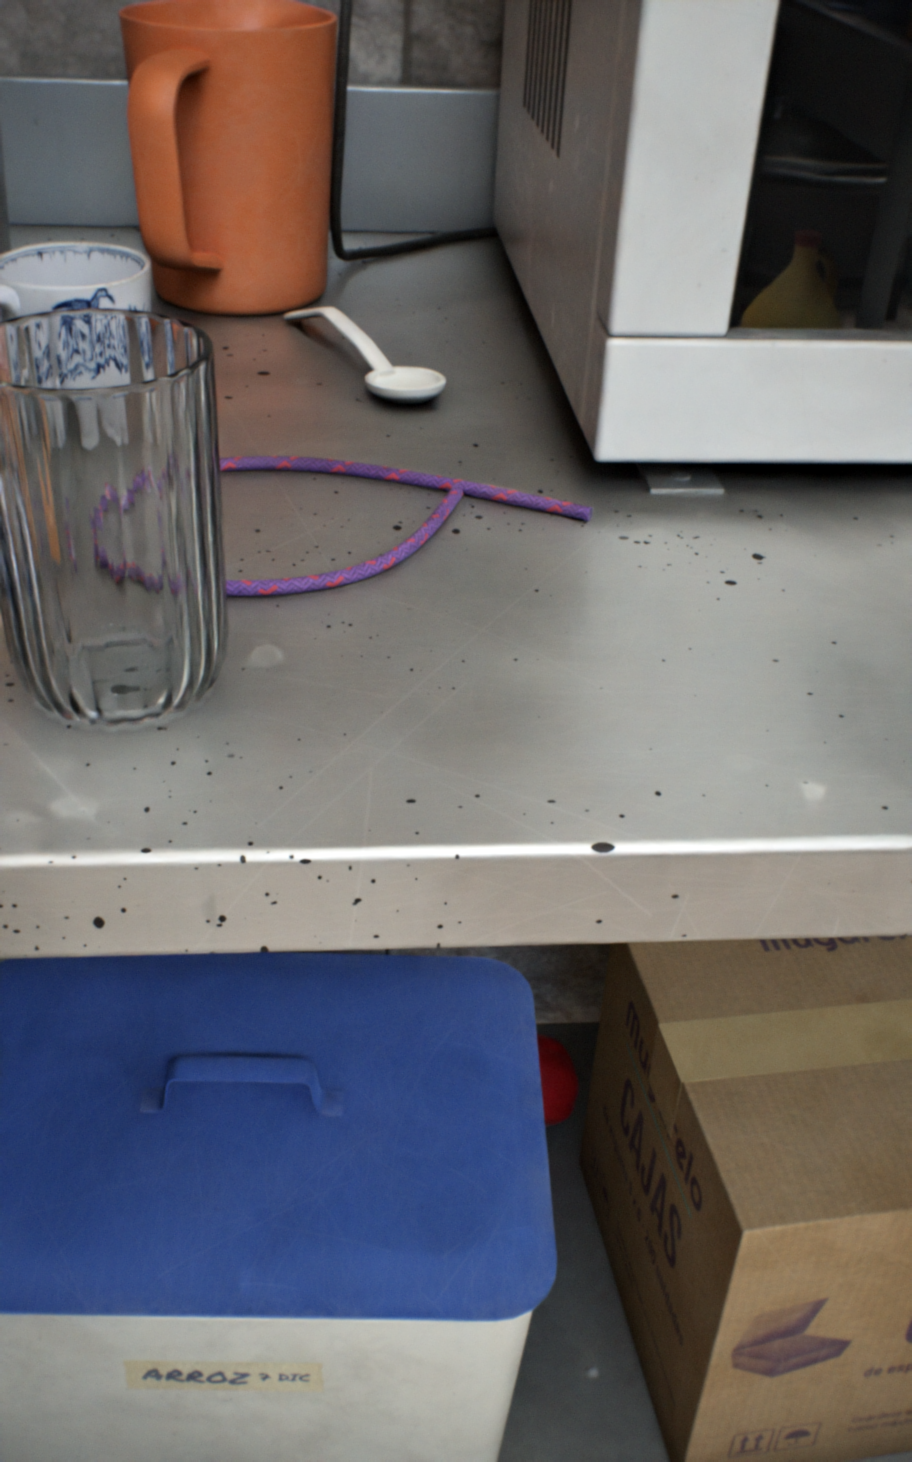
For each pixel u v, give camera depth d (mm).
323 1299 720
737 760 395
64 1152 783
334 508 522
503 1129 810
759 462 535
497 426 596
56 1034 856
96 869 351
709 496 544
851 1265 779
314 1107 817
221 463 542
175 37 625
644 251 485
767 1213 753
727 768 392
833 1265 776
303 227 689
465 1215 759
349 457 562
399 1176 778
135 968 907
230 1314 711
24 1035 855
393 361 658
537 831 365
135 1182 768
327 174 694
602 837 363
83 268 573
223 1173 776
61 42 792
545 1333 977
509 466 561
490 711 411
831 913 379
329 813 368
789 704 421
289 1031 866
